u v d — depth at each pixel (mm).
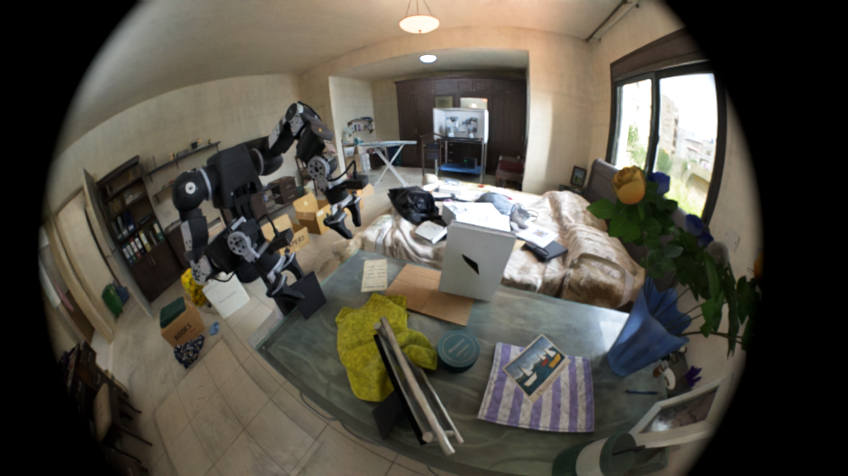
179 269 1904
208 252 347
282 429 745
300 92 3314
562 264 1011
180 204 303
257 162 507
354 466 626
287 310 746
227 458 480
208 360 1022
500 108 3694
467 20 1467
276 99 2912
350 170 4998
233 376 967
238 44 1106
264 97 2669
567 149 2024
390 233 1363
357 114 5114
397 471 609
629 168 175
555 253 1034
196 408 669
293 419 810
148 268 1399
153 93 761
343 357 379
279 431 731
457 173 4842
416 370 342
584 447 133
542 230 1286
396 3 1164
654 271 178
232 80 1946
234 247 340
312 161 410
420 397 174
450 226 430
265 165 539
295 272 489
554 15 781
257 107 2642
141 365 696
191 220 338
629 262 720
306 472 560
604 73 956
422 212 1544
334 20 1369
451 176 4593
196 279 369
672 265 141
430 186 2222
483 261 452
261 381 982
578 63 1238
